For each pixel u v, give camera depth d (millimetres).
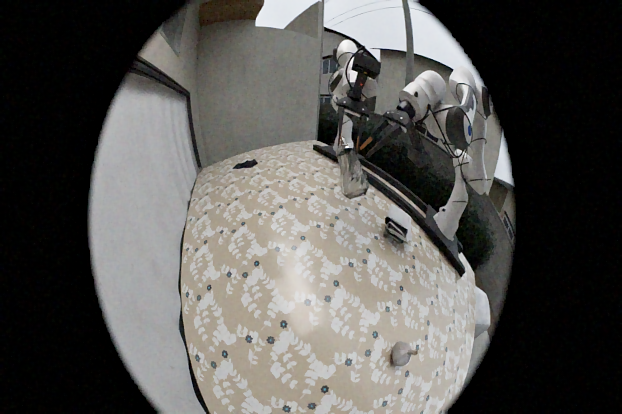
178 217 352
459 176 234
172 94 230
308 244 384
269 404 109
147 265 117
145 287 92
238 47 681
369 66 153
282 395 128
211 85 820
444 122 115
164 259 201
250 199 522
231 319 223
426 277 284
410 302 242
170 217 289
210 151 1281
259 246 369
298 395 130
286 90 1691
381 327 216
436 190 1442
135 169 93
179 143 413
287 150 996
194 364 118
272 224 431
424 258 338
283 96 1735
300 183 623
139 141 91
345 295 282
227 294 261
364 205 535
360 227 441
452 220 306
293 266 333
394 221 382
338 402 113
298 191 574
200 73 628
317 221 451
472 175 146
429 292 244
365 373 150
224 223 421
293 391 136
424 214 539
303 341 211
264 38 905
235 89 1035
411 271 310
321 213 481
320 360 183
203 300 234
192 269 282
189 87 492
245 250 355
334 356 187
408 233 363
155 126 158
